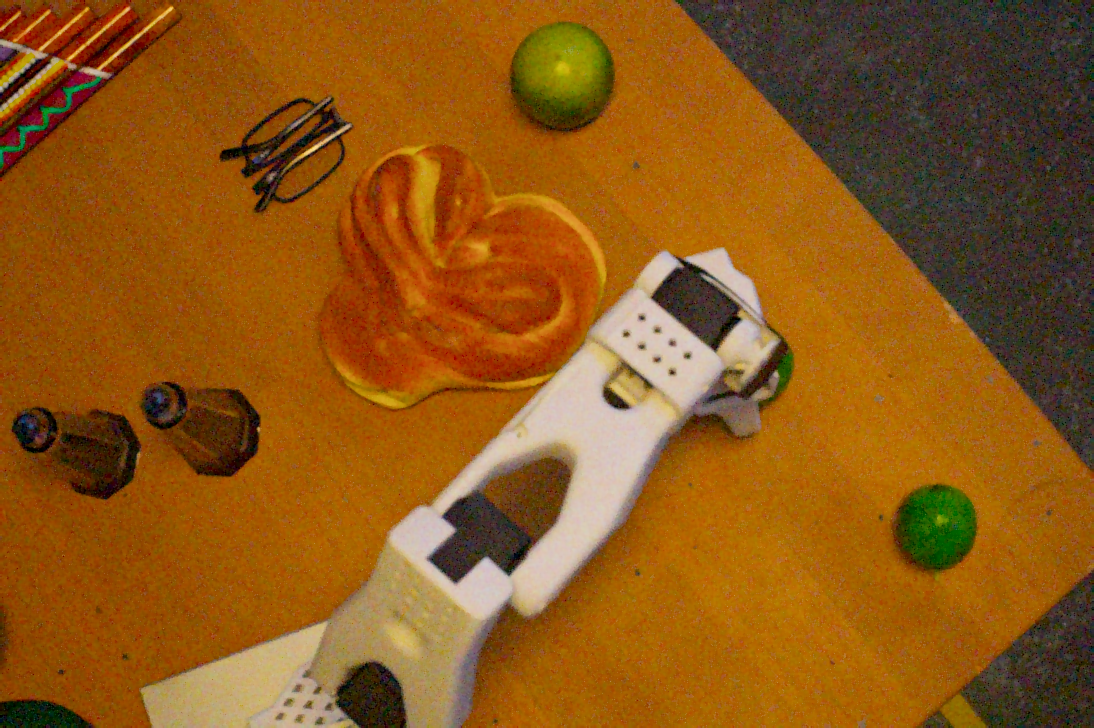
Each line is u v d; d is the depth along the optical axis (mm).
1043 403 1592
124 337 910
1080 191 1626
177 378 902
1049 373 1596
